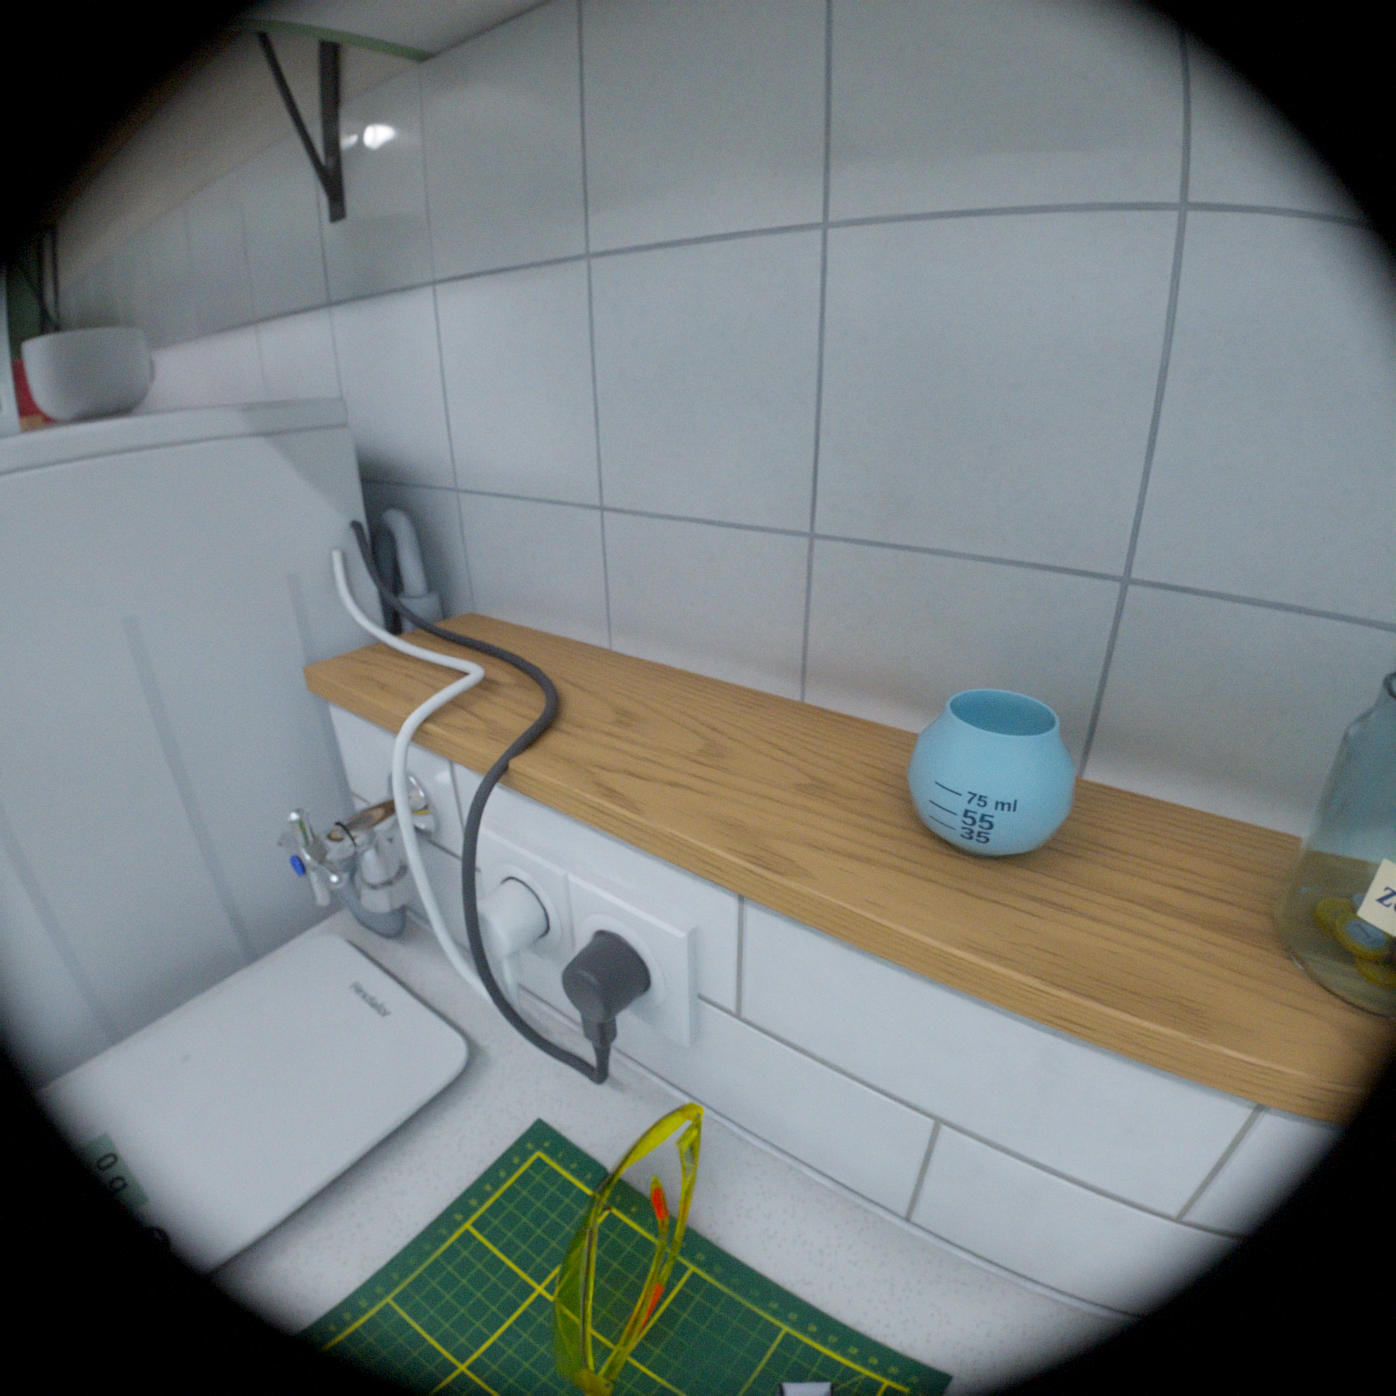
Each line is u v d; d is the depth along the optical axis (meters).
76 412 0.502
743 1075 0.341
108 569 0.381
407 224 0.465
